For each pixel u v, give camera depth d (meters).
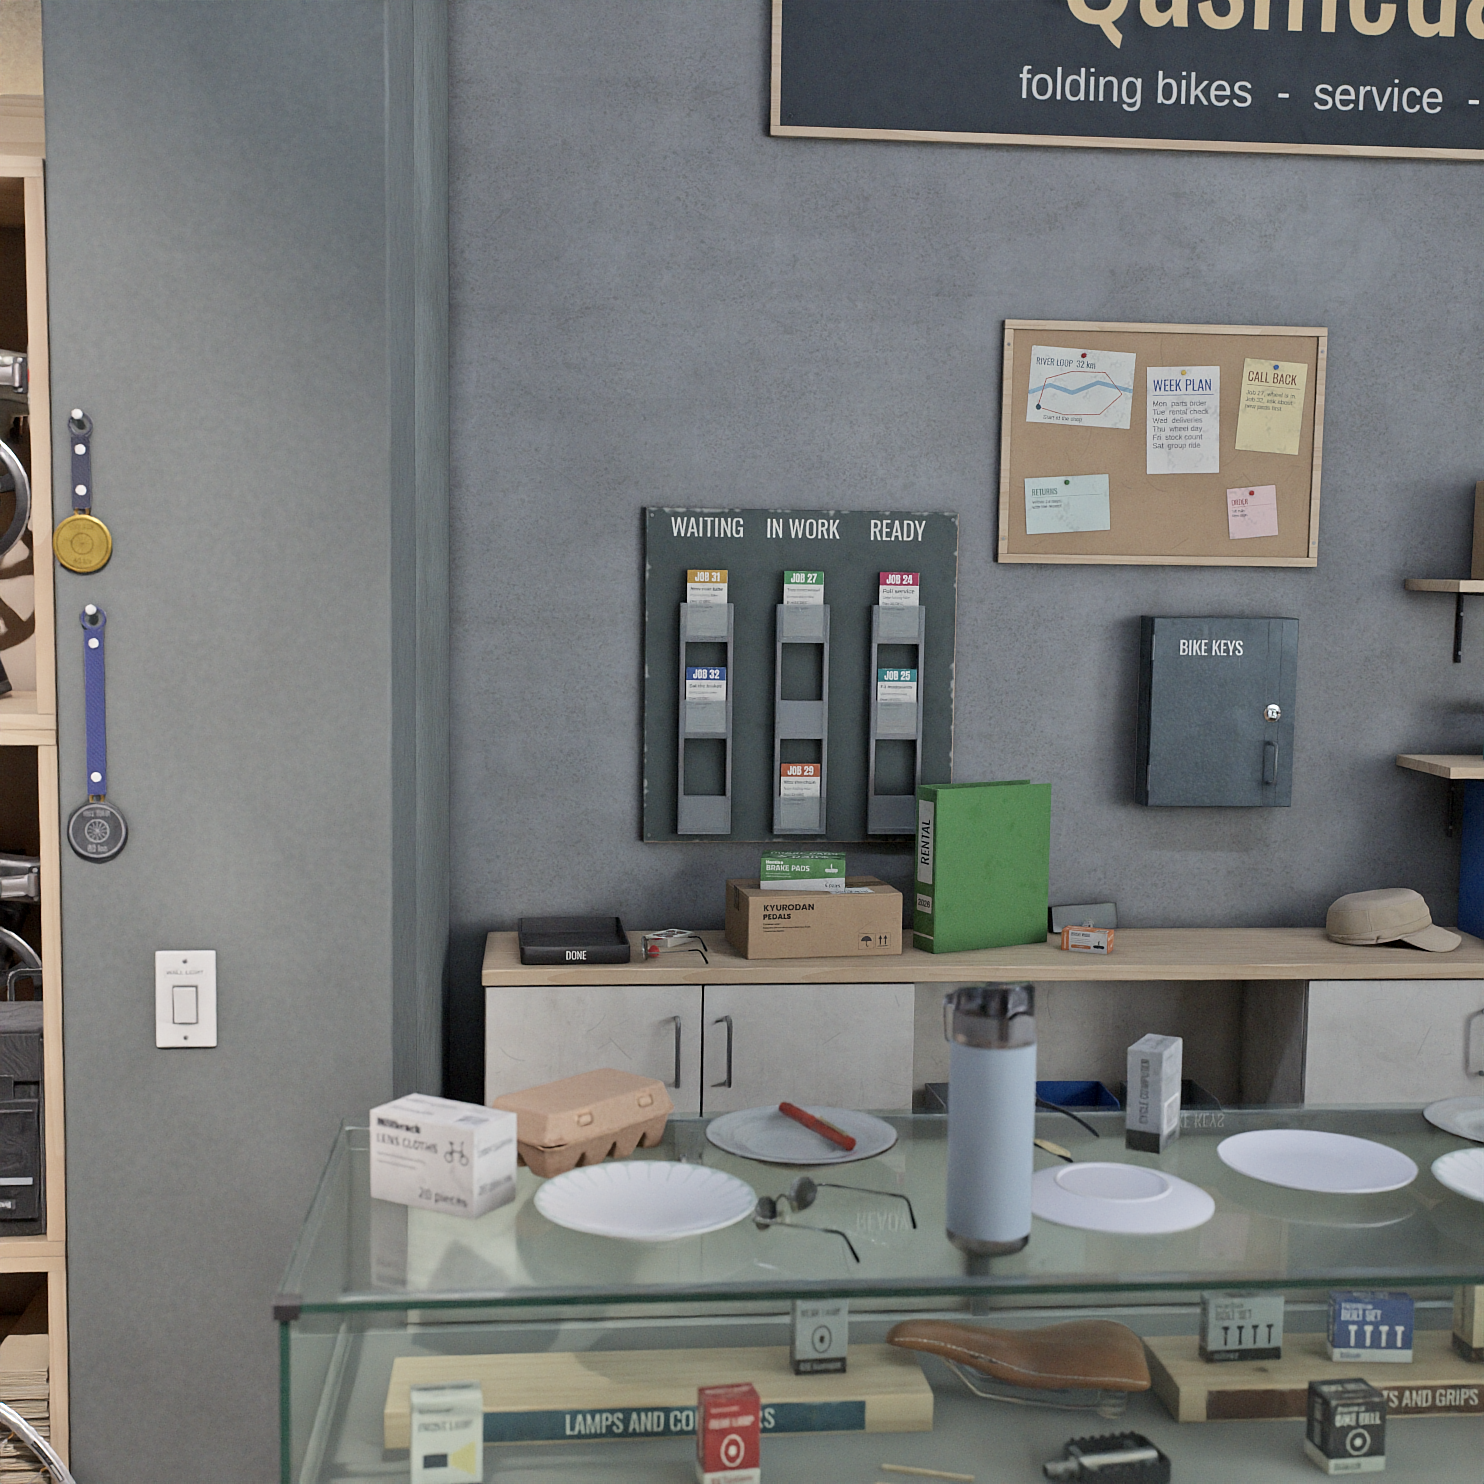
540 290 3.689
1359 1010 3.633
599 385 3.718
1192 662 3.802
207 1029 2.381
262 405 2.321
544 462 3.722
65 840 2.348
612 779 3.796
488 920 3.799
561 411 3.715
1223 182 3.802
